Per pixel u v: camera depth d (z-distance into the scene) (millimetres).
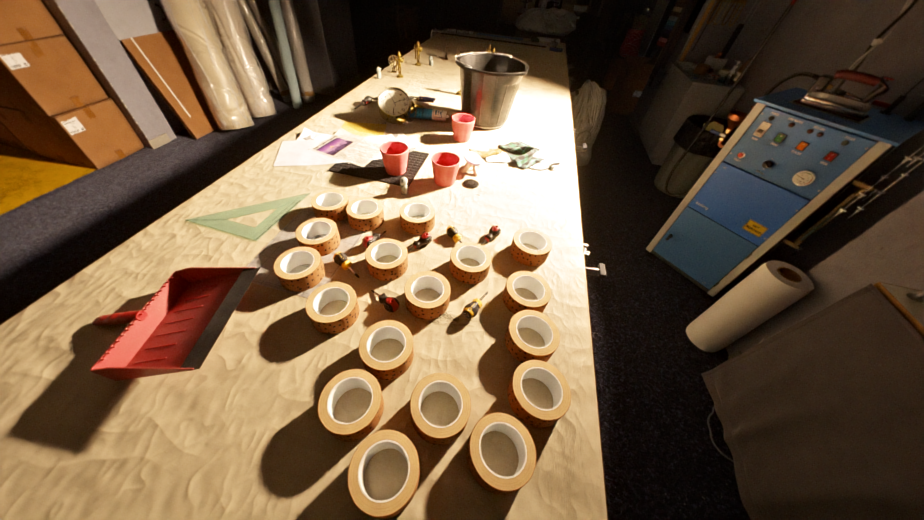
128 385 583
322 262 785
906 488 791
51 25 2082
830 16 1949
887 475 831
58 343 631
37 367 596
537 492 503
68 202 2175
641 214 2485
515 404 569
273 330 680
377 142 1322
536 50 2751
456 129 1335
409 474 469
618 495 1176
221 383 595
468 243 840
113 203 2196
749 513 1138
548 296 729
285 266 773
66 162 2505
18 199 2166
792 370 1124
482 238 935
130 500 468
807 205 1384
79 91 2277
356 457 481
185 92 2799
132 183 2374
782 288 1265
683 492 1195
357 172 1147
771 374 1194
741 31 2773
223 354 636
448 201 1059
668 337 1685
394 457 526
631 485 1201
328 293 717
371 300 751
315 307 686
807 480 998
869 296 967
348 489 492
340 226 933
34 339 634
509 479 473
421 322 716
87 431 527
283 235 891
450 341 686
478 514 479
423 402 592
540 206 1070
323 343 665
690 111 2723
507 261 872
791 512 1019
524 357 640
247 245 856
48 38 2079
